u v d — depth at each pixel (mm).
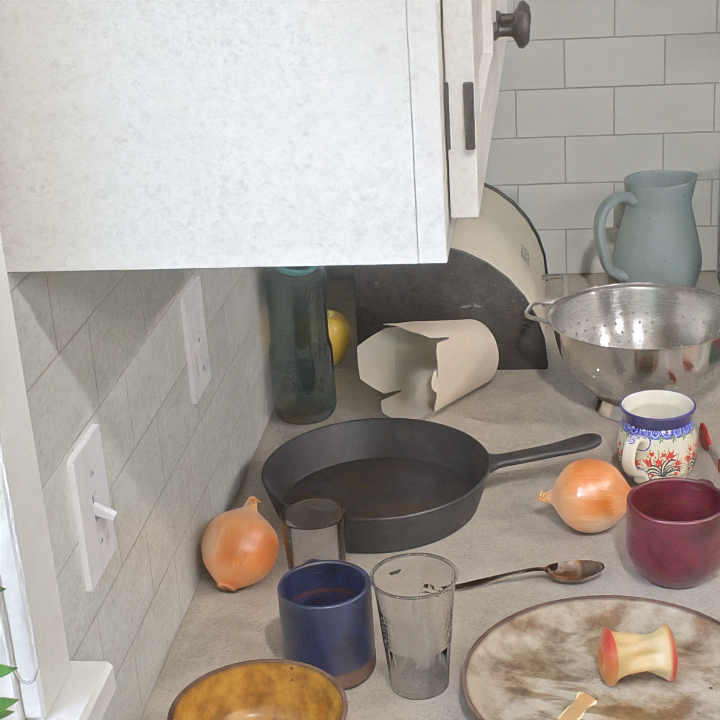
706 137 2254
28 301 1039
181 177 961
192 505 1496
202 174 958
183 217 971
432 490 1670
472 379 1888
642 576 1478
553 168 2302
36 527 1023
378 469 1729
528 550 1541
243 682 1263
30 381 1041
